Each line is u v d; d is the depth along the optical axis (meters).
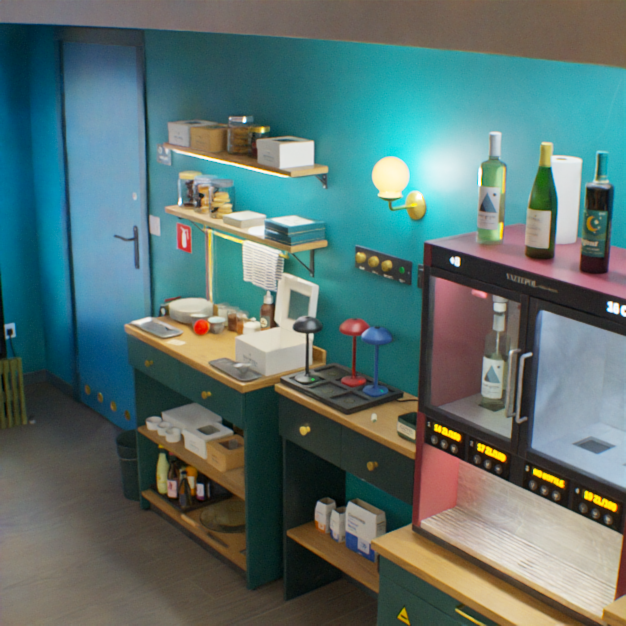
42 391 6.310
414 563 3.063
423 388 3.059
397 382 3.876
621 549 2.581
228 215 4.295
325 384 3.873
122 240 5.363
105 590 4.252
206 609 4.137
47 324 6.326
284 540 4.122
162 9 3.248
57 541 4.622
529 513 3.037
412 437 3.423
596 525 2.841
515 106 3.193
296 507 4.105
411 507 3.944
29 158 6.057
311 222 4.009
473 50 2.284
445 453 3.187
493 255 2.805
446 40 2.341
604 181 2.585
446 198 3.504
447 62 3.379
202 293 4.835
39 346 6.400
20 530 4.705
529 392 2.735
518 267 2.692
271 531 4.251
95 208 5.540
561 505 2.719
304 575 4.228
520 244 2.924
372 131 3.728
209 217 4.420
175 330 4.543
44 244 6.146
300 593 4.240
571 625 2.745
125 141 5.154
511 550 3.009
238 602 4.189
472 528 3.177
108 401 5.849
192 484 4.802
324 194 4.007
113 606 4.141
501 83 3.218
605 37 2.005
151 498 4.806
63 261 5.975
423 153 3.548
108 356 5.740
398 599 3.190
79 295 5.892
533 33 2.144
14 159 6.000
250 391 4.005
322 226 4.019
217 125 4.397
